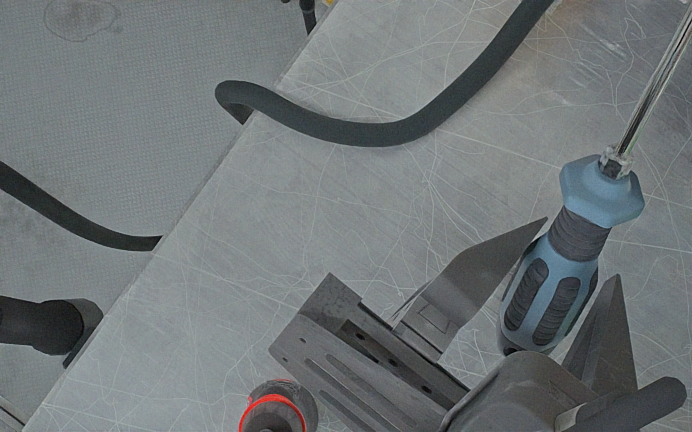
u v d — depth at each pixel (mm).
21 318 523
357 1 573
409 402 343
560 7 572
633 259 565
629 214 378
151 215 1467
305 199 568
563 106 570
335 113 570
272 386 473
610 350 388
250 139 570
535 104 570
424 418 346
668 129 569
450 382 362
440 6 573
